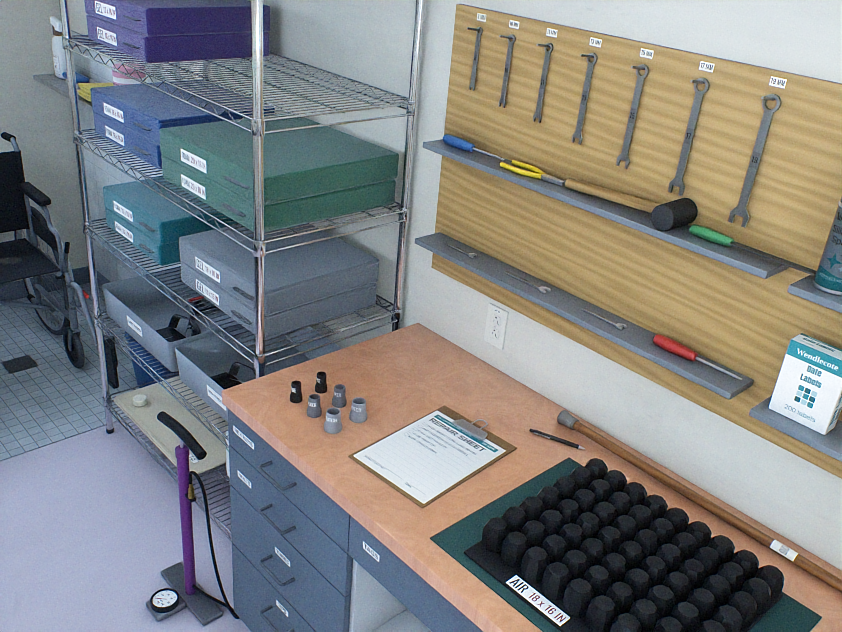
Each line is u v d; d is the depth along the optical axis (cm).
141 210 258.4
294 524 194.4
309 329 281.5
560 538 155.5
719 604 148.3
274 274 224.3
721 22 153.9
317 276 225.9
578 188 178.8
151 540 273.2
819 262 143.4
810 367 147.9
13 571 256.2
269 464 194.2
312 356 283.5
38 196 335.8
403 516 166.7
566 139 184.7
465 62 201.3
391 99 227.3
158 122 235.0
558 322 200.4
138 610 246.9
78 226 421.2
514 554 153.5
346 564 180.7
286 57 256.7
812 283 145.0
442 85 211.5
